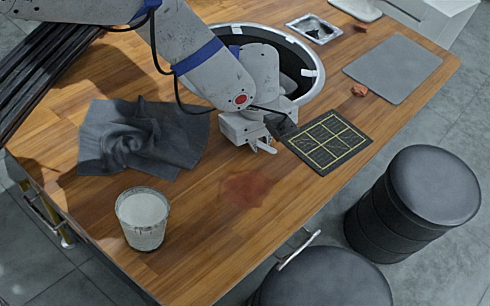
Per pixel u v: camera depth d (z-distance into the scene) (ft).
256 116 2.563
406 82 3.718
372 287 3.351
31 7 1.347
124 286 4.397
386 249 4.705
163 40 1.893
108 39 3.456
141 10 1.500
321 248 3.540
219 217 2.583
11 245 4.415
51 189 2.496
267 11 4.085
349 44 3.956
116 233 2.398
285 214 2.671
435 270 5.113
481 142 6.830
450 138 6.739
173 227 2.489
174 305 2.184
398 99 3.542
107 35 3.489
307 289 3.264
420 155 4.389
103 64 3.254
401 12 5.019
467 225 5.654
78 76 3.131
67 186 2.531
